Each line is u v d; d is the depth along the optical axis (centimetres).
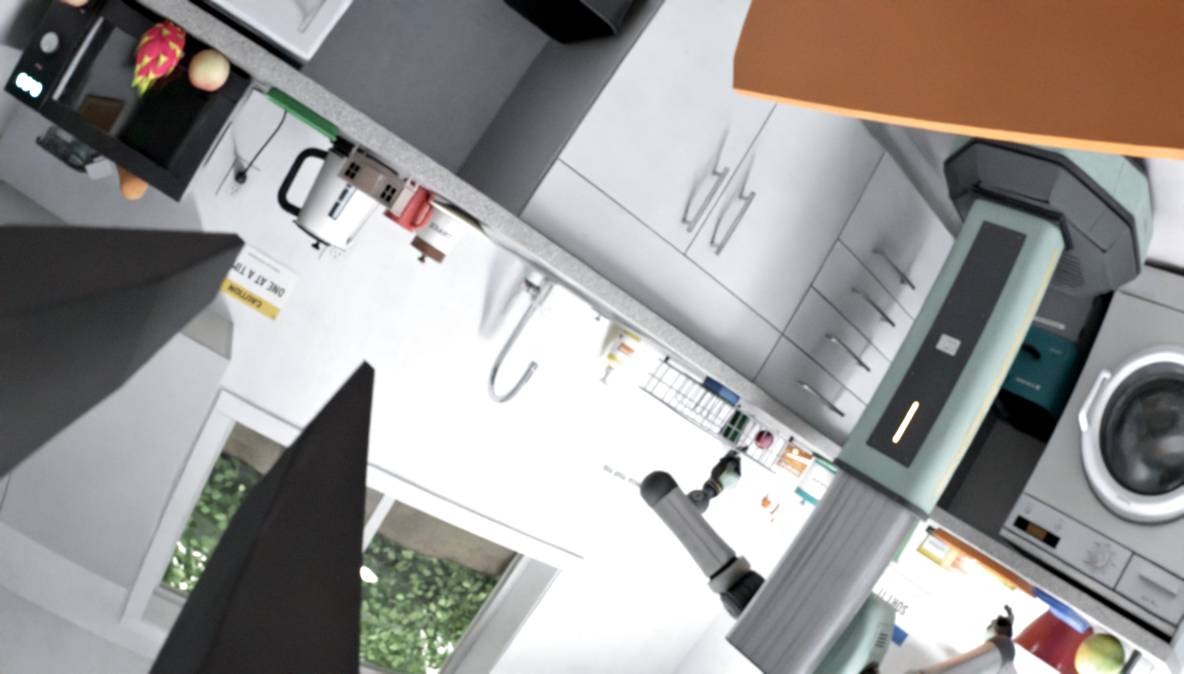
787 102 42.8
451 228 172.5
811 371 189.4
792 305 180.7
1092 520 138.3
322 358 195.9
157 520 186.1
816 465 253.2
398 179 139.6
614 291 154.6
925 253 197.5
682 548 267.3
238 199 175.0
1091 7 25.1
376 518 232.1
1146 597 116.5
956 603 207.8
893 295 195.8
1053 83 26.9
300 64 125.0
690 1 148.0
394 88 184.5
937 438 129.5
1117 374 144.7
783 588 140.4
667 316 166.3
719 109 157.8
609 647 267.3
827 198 176.7
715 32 152.4
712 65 154.2
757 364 180.9
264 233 180.8
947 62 33.1
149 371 146.6
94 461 145.0
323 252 188.2
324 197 154.8
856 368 196.6
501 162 171.7
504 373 219.4
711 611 284.4
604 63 153.0
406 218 154.5
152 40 108.6
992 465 222.2
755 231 170.1
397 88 184.8
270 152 175.8
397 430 210.3
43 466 139.3
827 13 41.2
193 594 5.6
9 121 141.5
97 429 143.8
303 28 112.1
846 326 190.7
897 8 36.6
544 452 232.0
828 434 198.8
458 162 197.1
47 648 160.6
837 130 172.8
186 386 151.2
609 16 144.9
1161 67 21.3
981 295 134.0
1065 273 145.4
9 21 106.4
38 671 149.4
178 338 147.9
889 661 216.0
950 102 32.5
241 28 121.1
